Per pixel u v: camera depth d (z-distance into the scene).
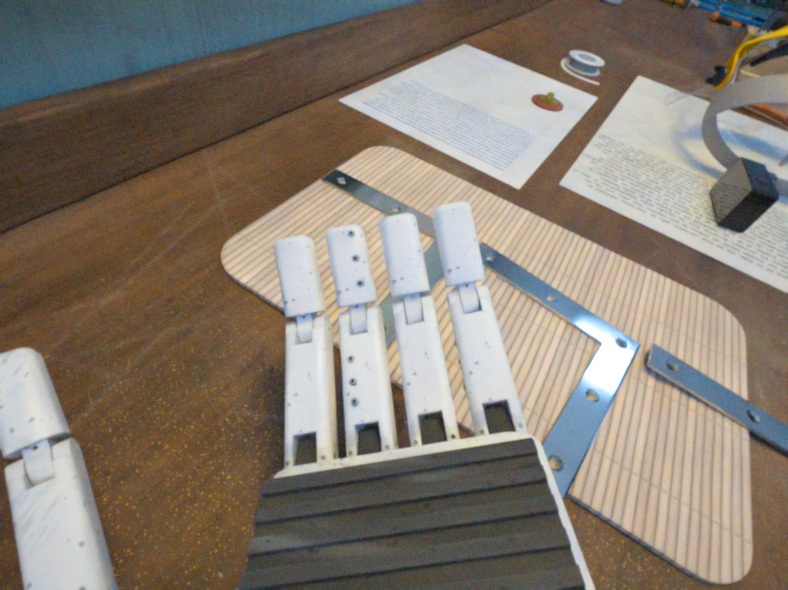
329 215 0.295
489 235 0.310
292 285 0.146
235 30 0.321
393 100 0.444
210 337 0.220
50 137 0.237
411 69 0.509
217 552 0.159
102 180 0.275
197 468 0.177
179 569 0.154
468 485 0.096
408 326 0.139
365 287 0.144
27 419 0.114
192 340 0.217
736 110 0.614
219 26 0.309
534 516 0.089
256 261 0.255
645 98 0.580
